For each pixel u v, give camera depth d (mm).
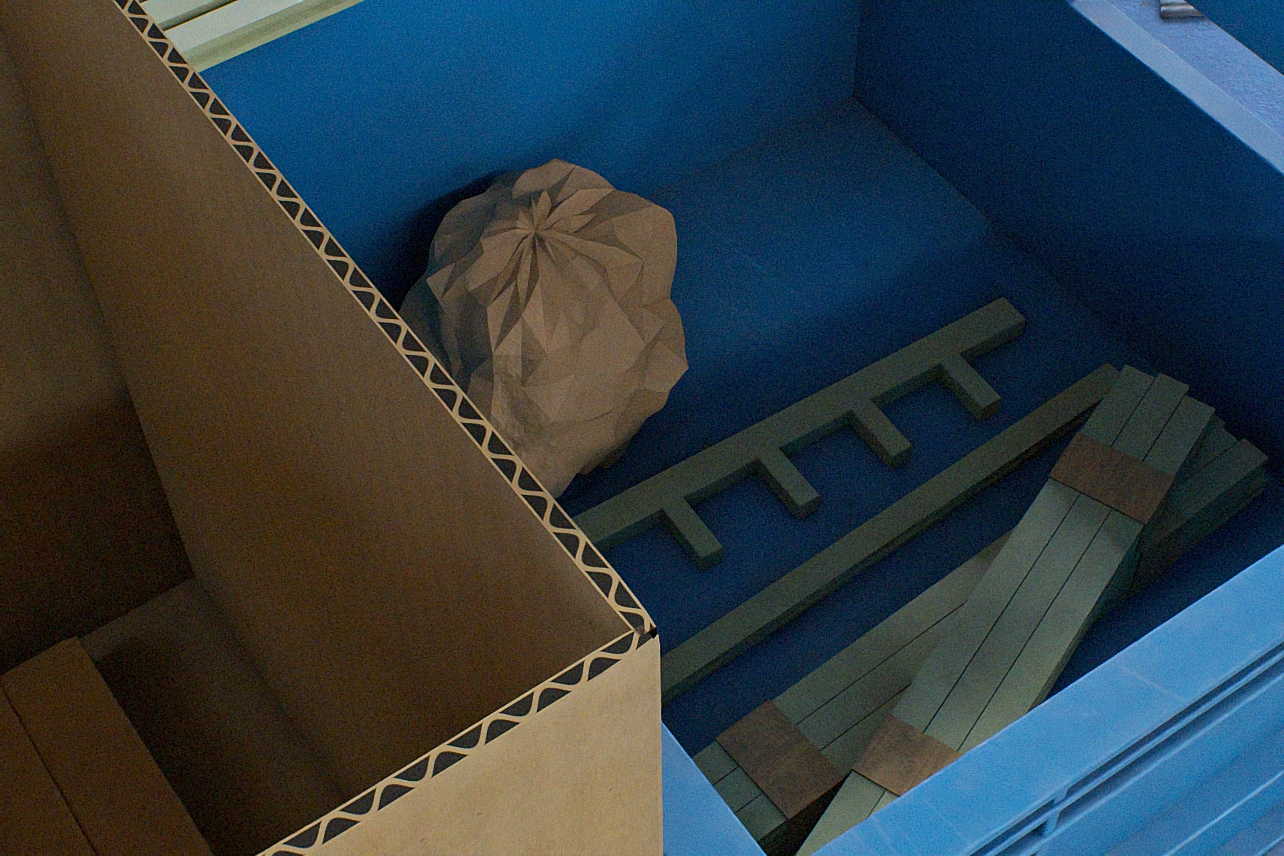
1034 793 357
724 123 699
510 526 269
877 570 599
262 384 370
